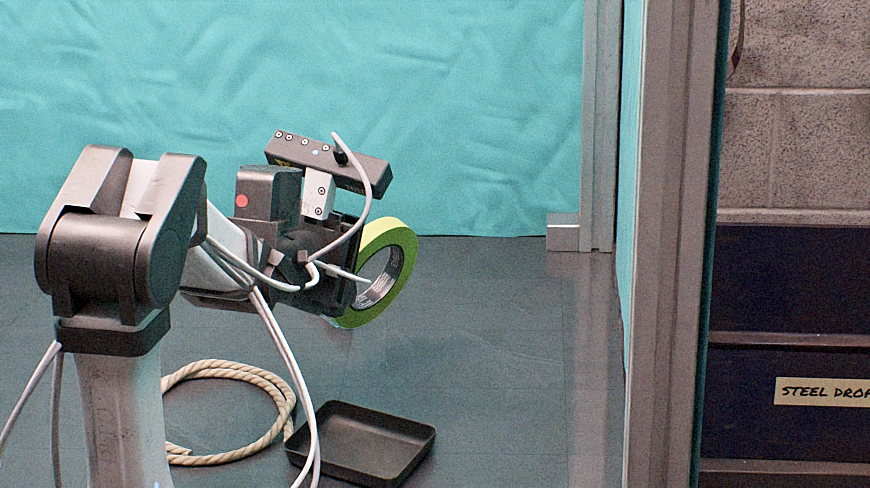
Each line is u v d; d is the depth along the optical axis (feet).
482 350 5.881
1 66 6.420
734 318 8.571
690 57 2.981
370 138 6.487
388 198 6.607
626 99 5.893
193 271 4.275
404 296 6.239
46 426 5.507
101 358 3.859
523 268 6.416
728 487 7.602
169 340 5.986
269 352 5.898
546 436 5.396
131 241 3.744
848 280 8.408
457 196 6.597
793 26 7.921
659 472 3.455
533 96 6.376
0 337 6.029
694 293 3.212
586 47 6.109
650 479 3.464
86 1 6.272
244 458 5.320
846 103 8.090
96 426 3.943
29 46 6.377
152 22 6.313
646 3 2.949
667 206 3.157
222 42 6.323
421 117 6.439
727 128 8.198
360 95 6.403
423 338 5.963
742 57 8.014
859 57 7.973
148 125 6.523
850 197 8.332
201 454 5.345
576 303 6.166
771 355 7.346
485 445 5.358
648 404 3.340
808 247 8.338
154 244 3.737
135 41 6.354
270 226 4.718
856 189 8.308
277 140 5.117
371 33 6.275
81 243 3.767
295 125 6.484
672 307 3.263
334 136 4.902
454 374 5.743
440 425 5.465
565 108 6.383
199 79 6.404
